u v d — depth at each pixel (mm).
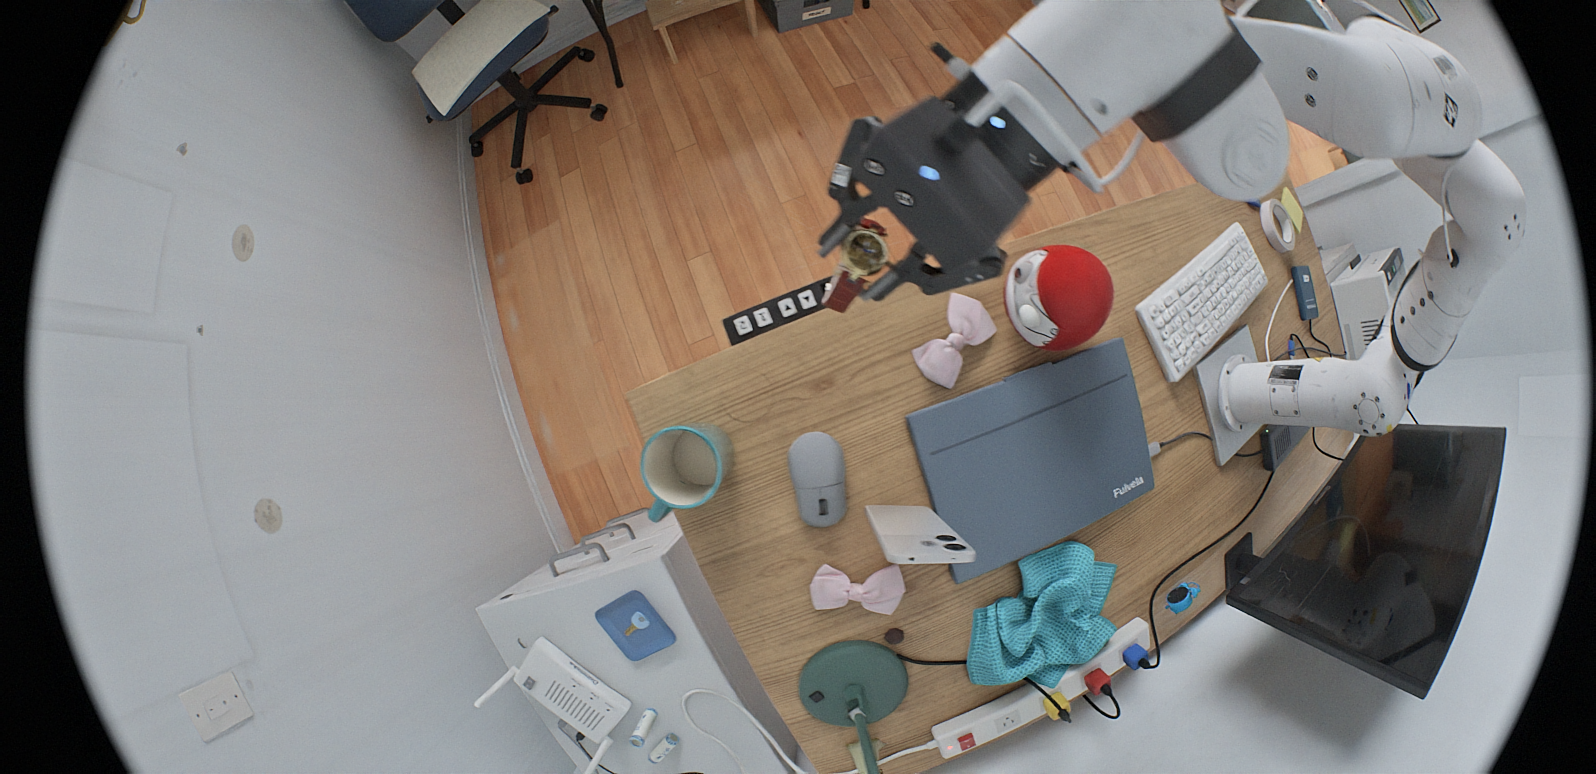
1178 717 369
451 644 614
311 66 417
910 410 502
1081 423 479
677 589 580
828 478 464
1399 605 118
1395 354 179
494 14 776
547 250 1252
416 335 848
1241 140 121
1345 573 216
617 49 1268
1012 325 504
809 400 502
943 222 163
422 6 636
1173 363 484
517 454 1146
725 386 503
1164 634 494
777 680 495
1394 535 178
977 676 475
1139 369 502
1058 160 186
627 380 1244
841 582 481
